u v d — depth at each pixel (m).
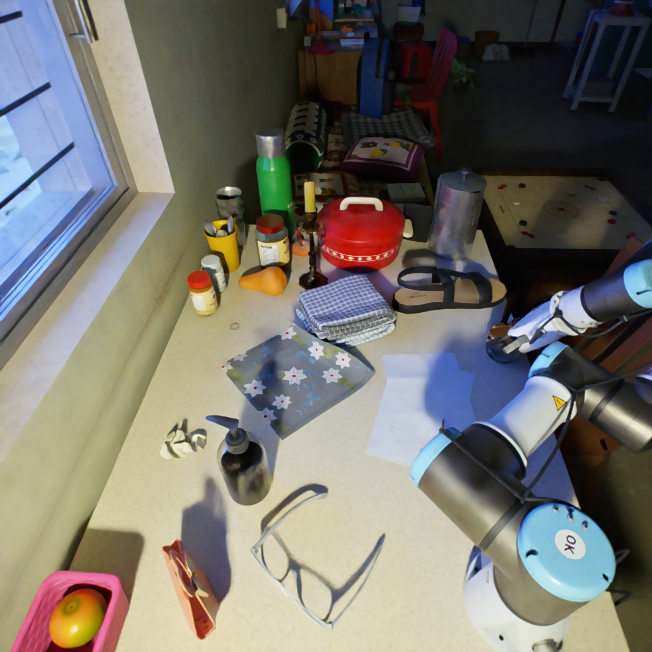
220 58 1.286
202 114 1.153
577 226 1.781
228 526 0.654
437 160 3.322
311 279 1.047
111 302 0.744
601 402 0.585
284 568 0.612
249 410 0.804
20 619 0.551
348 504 0.676
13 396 0.585
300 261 1.136
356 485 0.698
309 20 3.124
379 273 1.096
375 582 0.598
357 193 1.835
